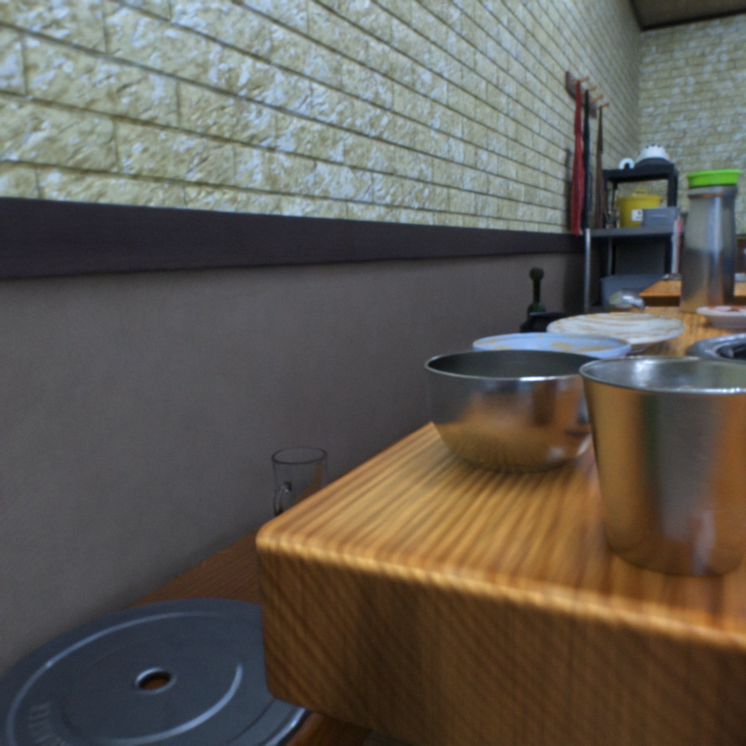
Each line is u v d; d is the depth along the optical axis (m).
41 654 0.678
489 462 0.353
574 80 3.055
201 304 0.942
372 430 1.440
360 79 1.317
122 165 0.810
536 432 0.334
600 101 3.825
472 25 1.870
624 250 4.308
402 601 0.264
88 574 0.791
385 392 1.488
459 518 0.301
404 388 1.579
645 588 0.234
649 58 5.360
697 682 0.217
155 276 0.862
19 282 0.694
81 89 0.750
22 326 0.700
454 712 0.262
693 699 0.218
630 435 0.235
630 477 0.240
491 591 0.246
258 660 0.658
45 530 0.737
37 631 0.734
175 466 0.912
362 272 1.364
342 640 0.282
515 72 2.269
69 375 0.754
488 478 0.353
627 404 0.232
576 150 2.999
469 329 1.977
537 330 1.864
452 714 0.263
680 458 0.227
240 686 0.618
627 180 4.181
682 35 5.229
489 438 0.342
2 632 0.697
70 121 0.739
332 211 1.247
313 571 0.283
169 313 0.887
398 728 0.276
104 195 0.785
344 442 1.332
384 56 1.403
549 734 0.245
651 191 5.526
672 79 5.311
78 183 0.753
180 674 0.635
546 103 2.688
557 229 2.977
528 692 0.246
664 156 3.788
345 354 1.318
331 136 1.231
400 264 1.525
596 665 0.232
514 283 2.390
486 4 1.979
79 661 0.666
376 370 1.443
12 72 0.676
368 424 1.422
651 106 5.416
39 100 0.711
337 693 0.288
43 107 0.713
